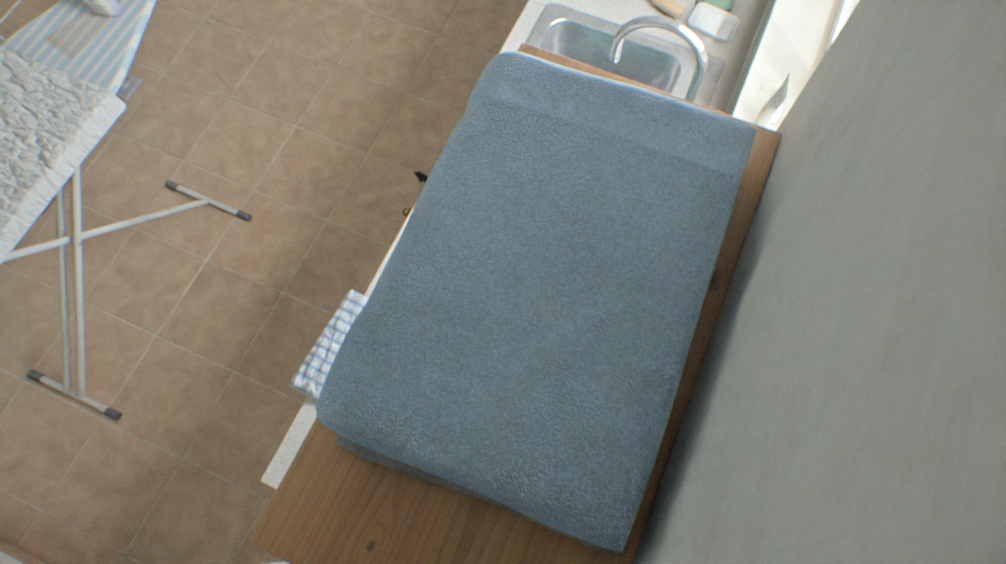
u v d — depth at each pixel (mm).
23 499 2201
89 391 2333
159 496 2206
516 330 514
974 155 238
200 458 2249
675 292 528
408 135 2717
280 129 2729
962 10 311
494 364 505
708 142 577
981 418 172
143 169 2661
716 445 435
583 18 1786
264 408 2310
